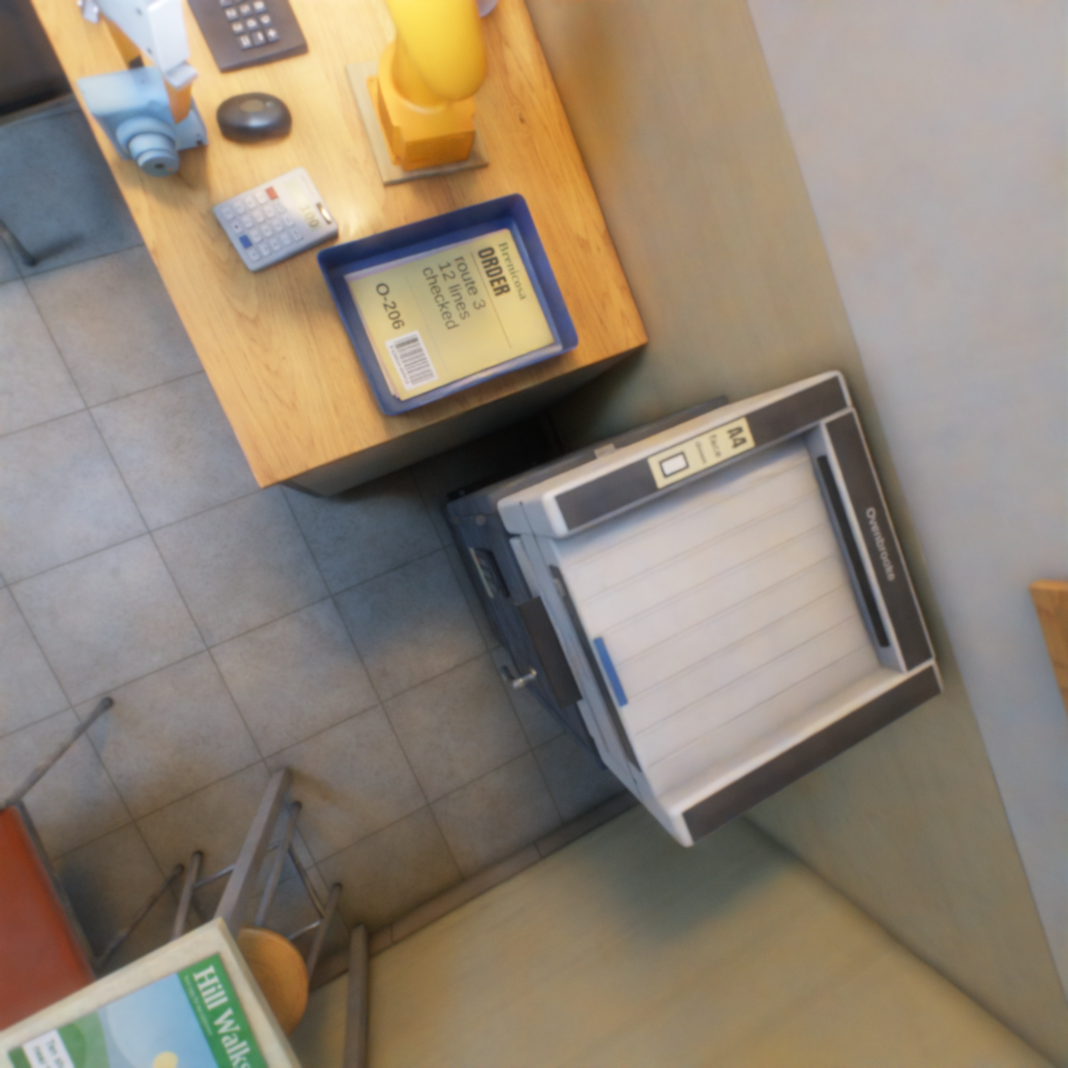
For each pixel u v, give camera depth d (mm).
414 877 1703
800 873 1323
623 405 1234
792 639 695
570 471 796
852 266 624
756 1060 1000
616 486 597
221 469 1543
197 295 858
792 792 1248
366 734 1657
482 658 1733
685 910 1348
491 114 957
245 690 1574
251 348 878
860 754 968
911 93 507
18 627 1441
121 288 1473
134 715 1510
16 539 1434
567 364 1002
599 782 1839
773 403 640
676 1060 1050
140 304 1485
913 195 539
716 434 623
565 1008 1230
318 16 887
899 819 943
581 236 1001
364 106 895
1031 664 623
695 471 618
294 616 1599
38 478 1442
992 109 460
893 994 1015
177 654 1531
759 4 600
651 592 647
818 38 560
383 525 1651
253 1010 908
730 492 668
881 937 1117
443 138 861
